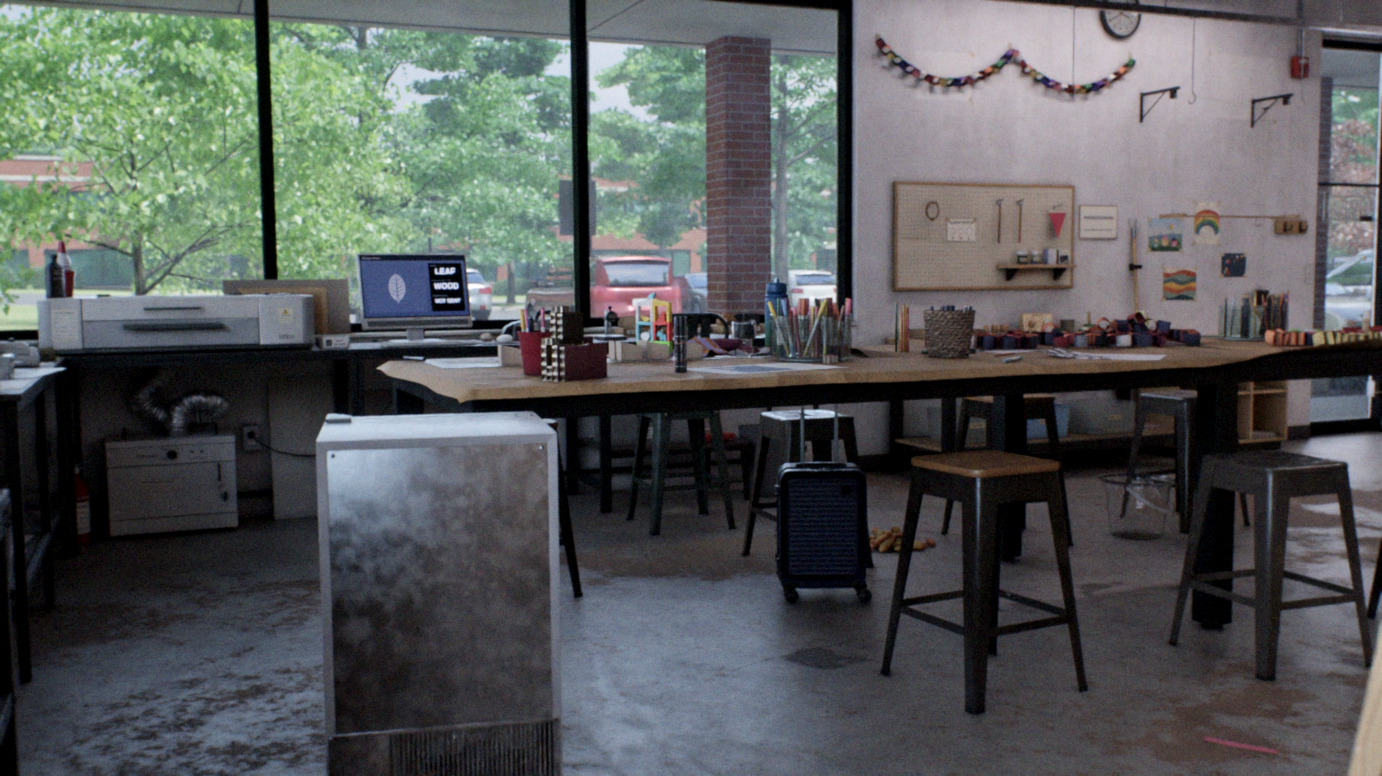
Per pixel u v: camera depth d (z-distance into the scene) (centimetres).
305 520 630.8
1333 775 301.4
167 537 591.9
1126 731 331.3
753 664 391.0
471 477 263.1
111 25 1123.1
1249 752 316.2
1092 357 419.5
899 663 390.8
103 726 341.4
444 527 262.6
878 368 379.8
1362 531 583.1
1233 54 855.5
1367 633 383.8
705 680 375.9
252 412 636.8
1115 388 398.4
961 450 580.7
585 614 450.6
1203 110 849.4
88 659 402.0
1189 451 582.8
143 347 563.7
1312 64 882.4
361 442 257.6
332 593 258.6
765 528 601.2
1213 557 421.2
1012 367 382.1
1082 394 829.0
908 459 782.4
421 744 282.1
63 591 490.5
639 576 507.0
